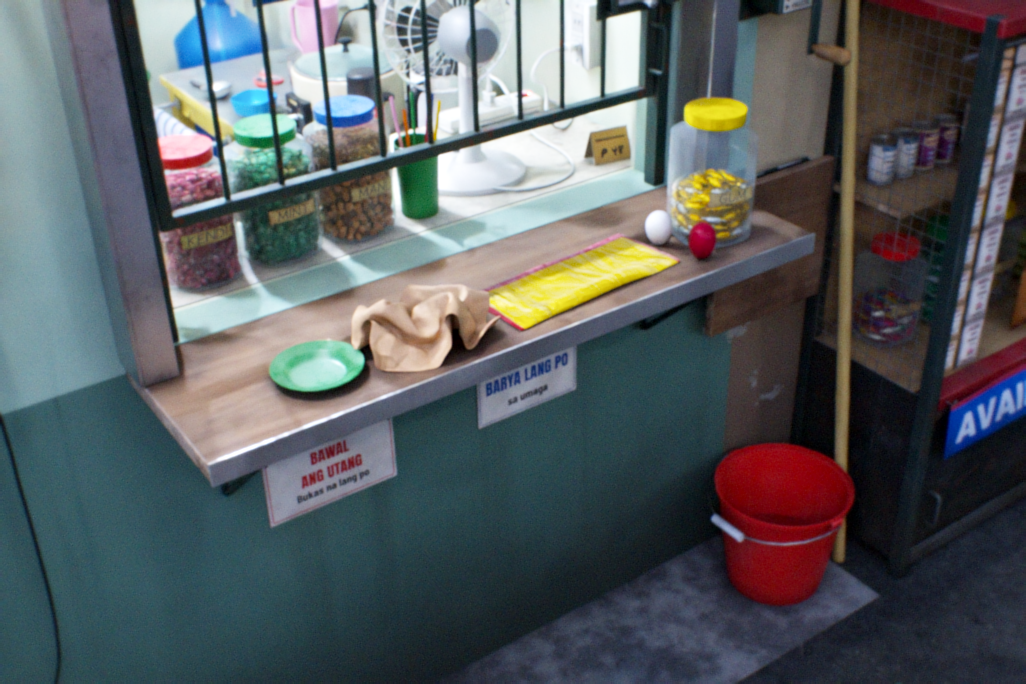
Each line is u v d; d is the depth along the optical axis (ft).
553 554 8.118
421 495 7.174
